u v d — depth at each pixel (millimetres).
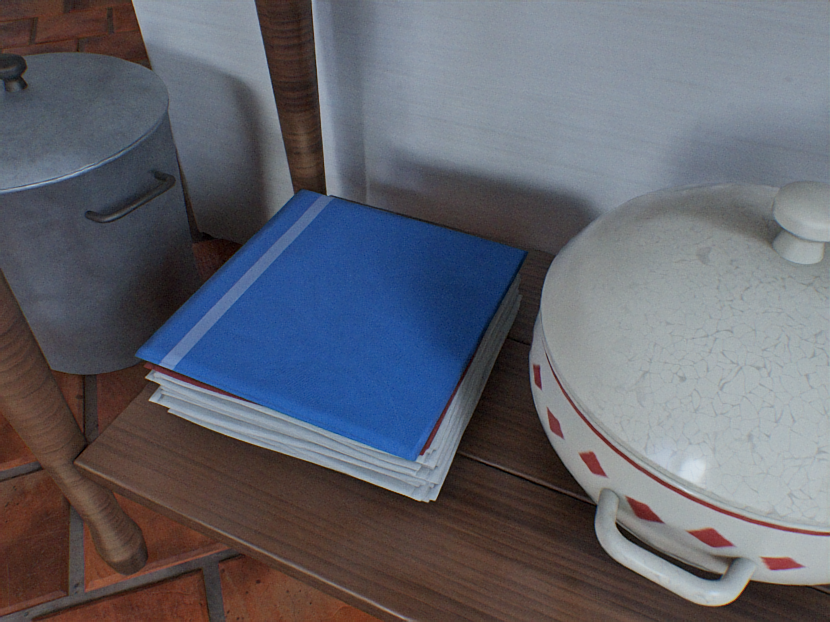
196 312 518
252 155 847
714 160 603
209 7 731
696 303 341
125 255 701
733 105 567
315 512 466
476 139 694
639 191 653
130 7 1620
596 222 427
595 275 381
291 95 639
